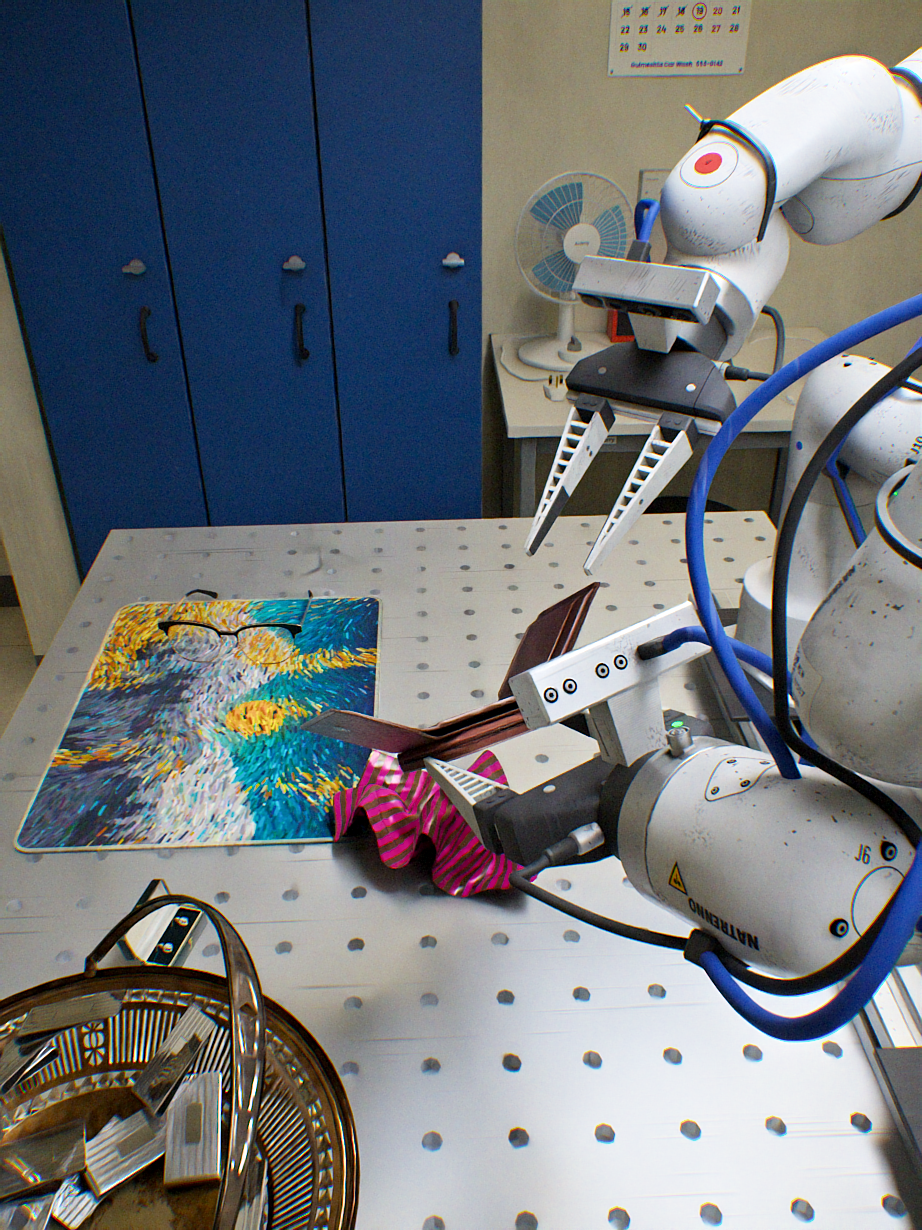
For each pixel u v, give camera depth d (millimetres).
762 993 708
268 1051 562
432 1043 679
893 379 350
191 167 1885
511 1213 585
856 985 270
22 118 1834
